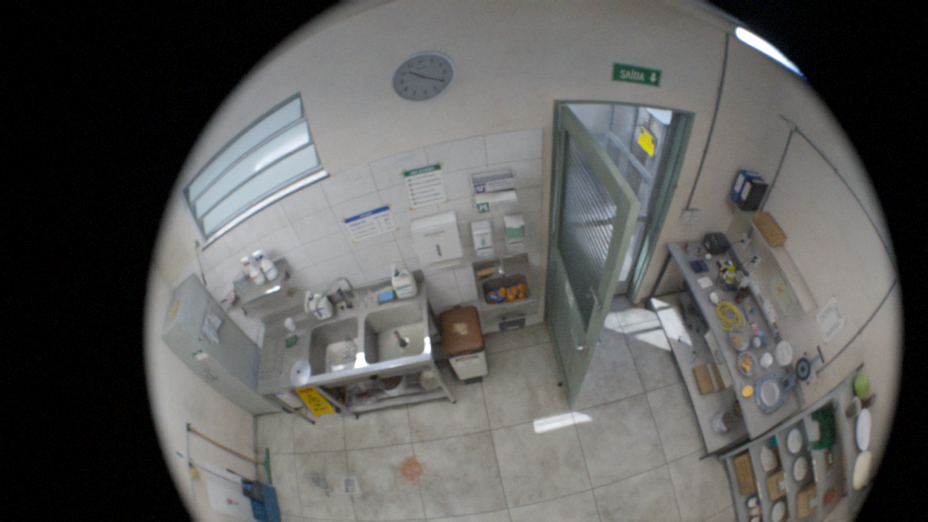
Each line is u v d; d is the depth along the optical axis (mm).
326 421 2731
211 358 1616
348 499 2386
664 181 2091
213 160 889
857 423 932
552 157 1711
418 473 2544
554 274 2494
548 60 1157
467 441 2685
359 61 897
